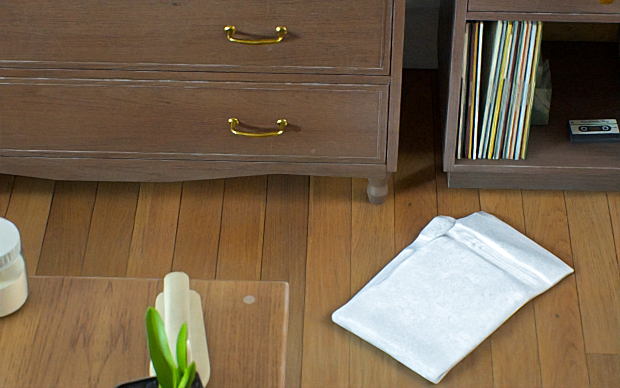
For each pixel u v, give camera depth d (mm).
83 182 3222
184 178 3122
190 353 1689
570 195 3202
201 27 2888
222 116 3018
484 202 3185
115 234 3109
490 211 3165
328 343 2898
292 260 3058
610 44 3422
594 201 3189
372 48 2908
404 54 3486
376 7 2850
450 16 3022
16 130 3053
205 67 2945
